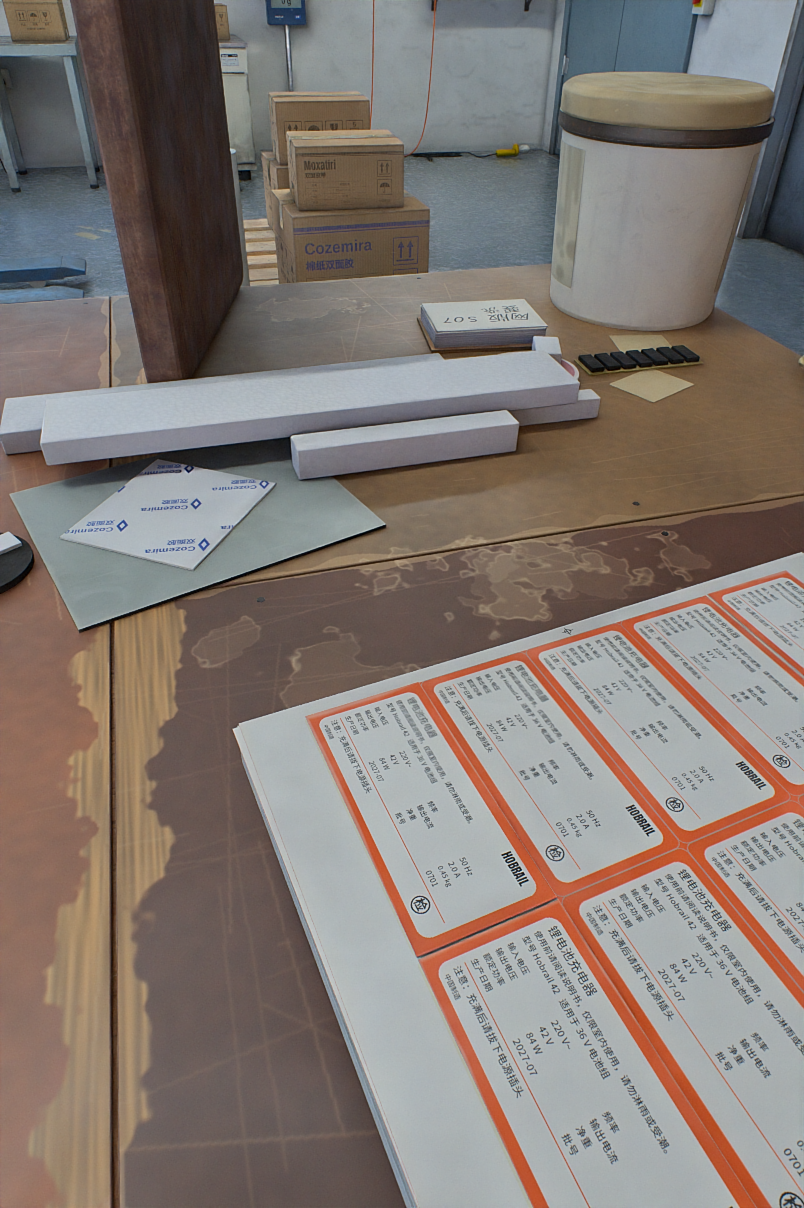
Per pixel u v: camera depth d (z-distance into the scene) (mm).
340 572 404
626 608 318
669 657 296
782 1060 188
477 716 272
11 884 266
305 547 417
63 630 366
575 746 262
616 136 591
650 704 277
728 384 593
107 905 260
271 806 242
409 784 248
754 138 593
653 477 483
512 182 4636
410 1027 192
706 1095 181
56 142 4705
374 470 485
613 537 432
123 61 436
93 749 311
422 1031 191
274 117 2854
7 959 246
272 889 266
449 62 5025
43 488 459
